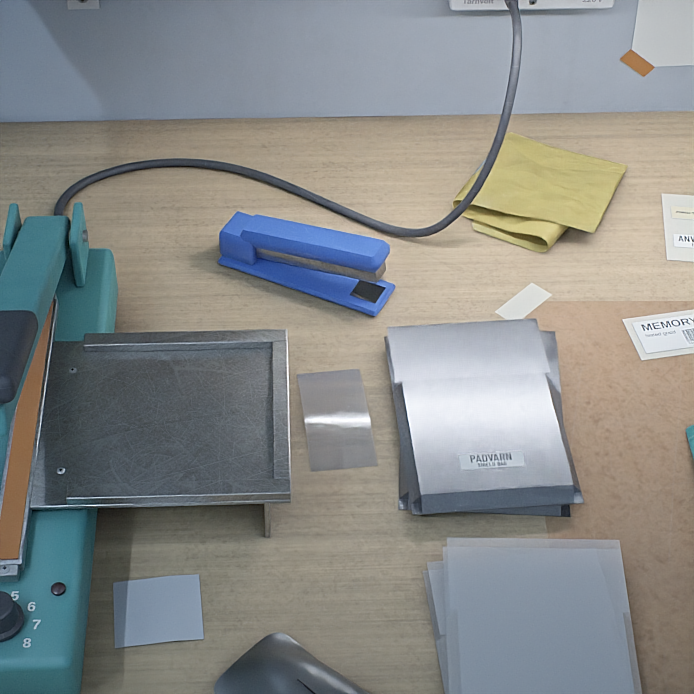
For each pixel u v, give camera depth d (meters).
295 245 1.021
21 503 0.838
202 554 0.884
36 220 0.968
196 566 0.877
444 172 1.140
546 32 1.147
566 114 1.194
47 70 1.152
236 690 0.801
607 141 1.170
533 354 0.978
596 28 1.146
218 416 0.887
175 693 0.817
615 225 1.099
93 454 0.865
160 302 1.035
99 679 0.823
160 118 1.189
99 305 0.963
